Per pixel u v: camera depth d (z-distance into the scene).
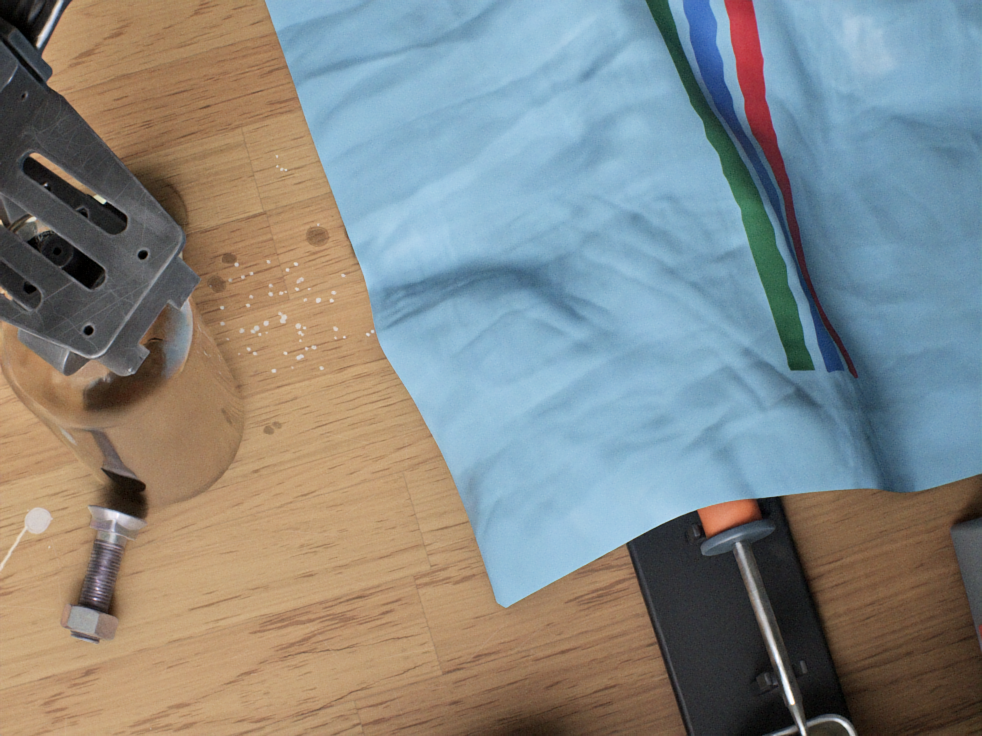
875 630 0.683
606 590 0.690
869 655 0.680
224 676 0.680
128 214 0.424
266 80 0.760
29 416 0.713
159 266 0.419
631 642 0.683
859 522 0.697
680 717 0.674
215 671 0.680
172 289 0.430
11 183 0.431
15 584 0.691
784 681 0.613
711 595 0.681
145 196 0.424
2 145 0.429
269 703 0.676
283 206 0.741
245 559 0.694
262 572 0.693
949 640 0.681
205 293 0.729
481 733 0.673
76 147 0.431
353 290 0.729
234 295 0.729
